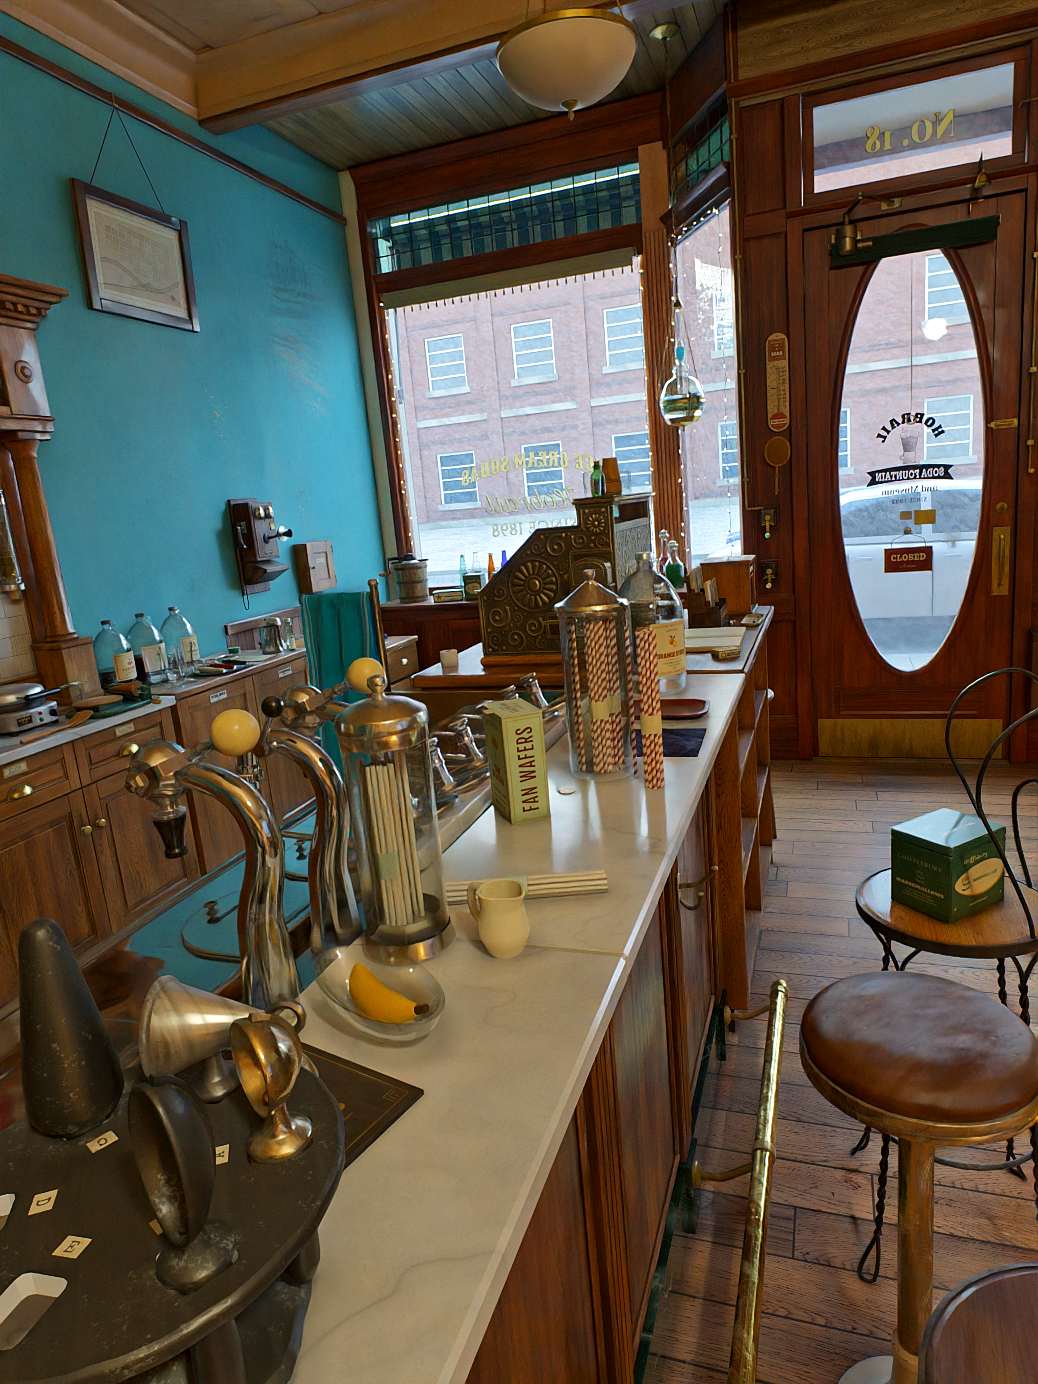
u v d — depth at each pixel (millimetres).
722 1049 2361
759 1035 2468
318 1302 538
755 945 2740
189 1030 544
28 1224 469
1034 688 4253
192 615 4351
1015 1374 786
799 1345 1577
